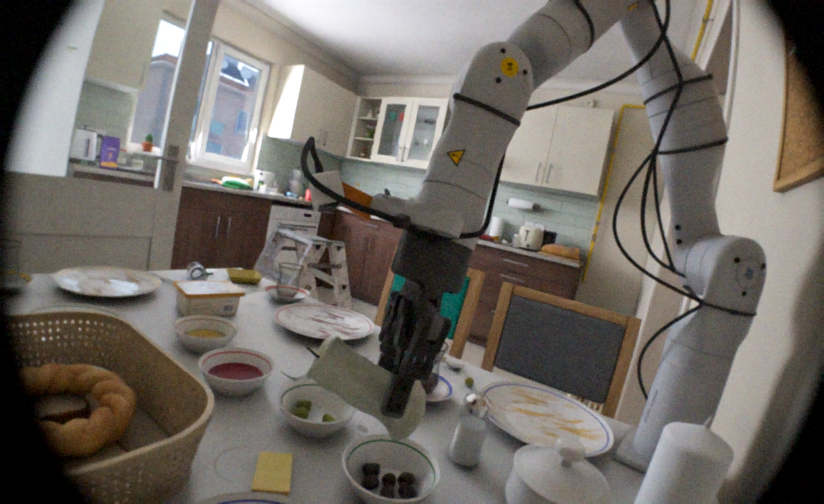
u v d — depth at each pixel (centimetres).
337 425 40.9
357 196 33.5
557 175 304.2
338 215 385.0
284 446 38.9
